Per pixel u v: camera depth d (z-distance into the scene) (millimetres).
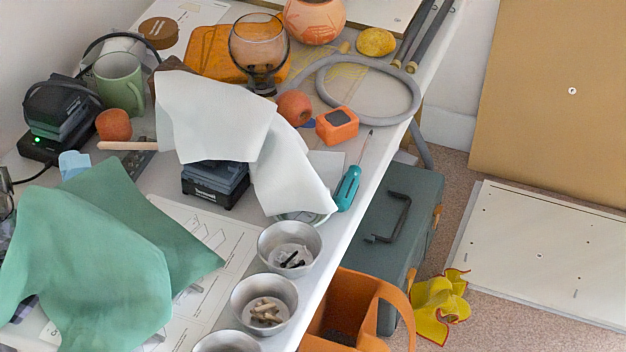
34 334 1196
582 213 2321
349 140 1482
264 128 1211
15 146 1466
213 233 1327
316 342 1786
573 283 2152
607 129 2231
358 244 2014
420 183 2157
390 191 2122
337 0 1621
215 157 1271
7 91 1465
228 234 1326
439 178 2170
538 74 2216
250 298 1234
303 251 1303
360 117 1495
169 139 1384
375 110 1538
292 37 1691
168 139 1384
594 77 2163
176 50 1658
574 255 2217
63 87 1420
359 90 1578
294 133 1299
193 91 1238
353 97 1563
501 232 2271
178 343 1185
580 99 2211
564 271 2179
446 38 1697
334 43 1679
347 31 1708
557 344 2048
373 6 1742
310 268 1263
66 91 1413
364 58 1609
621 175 2292
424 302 2115
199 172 1337
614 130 2225
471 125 2445
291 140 1229
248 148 1209
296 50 1661
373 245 2012
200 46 1656
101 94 1482
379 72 1616
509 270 2180
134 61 1503
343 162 1439
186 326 1205
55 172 1422
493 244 2241
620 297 2123
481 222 2296
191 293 1246
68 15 1570
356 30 1710
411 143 2532
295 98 1462
